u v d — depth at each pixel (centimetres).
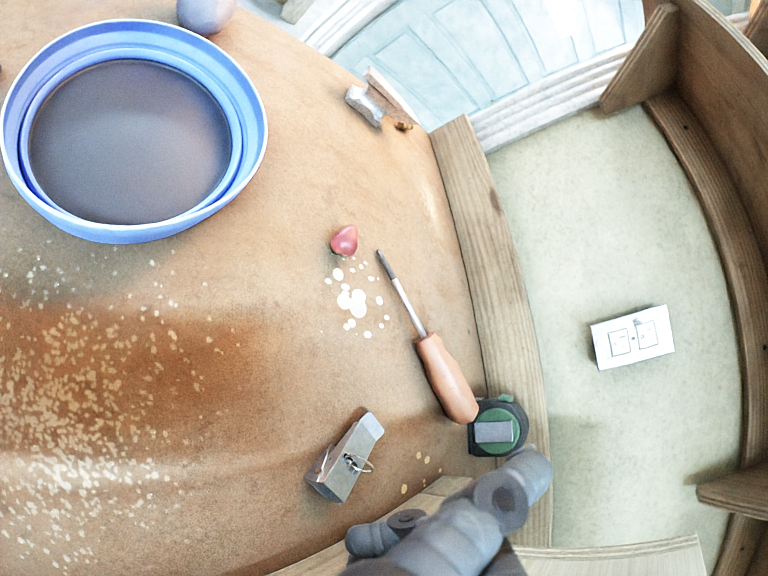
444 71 130.5
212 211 14.1
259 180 20.7
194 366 13.8
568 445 33.8
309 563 12.8
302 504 15.3
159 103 14.4
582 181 37.5
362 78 131.5
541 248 41.6
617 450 28.5
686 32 13.2
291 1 170.2
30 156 7.4
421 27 102.7
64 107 8.8
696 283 24.6
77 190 9.9
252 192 20.0
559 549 13.4
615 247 33.6
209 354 14.7
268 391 16.8
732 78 10.3
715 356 21.1
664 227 28.4
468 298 43.2
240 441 14.3
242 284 17.6
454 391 27.5
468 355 38.2
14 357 6.0
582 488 30.3
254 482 13.8
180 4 13.7
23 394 5.9
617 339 28.8
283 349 18.6
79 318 9.5
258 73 23.2
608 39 93.5
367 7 92.8
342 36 107.6
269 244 20.1
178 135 15.4
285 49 27.4
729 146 16.8
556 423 35.9
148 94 13.7
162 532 8.6
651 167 29.6
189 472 11.3
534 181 43.1
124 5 11.6
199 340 14.5
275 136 23.1
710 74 13.7
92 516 6.2
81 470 6.9
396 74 131.2
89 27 7.6
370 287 27.0
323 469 16.4
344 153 30.1
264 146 17.5
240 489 13.0
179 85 15.9
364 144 33.7
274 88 24.4
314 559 13.3
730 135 15.7
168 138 14.8
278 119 23.9
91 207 10.6
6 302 6.2
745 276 17.9
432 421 28.2
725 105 14.0
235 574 10.0
